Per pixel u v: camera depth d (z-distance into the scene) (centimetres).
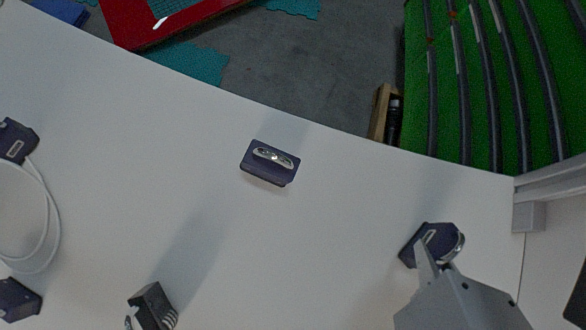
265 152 21.0
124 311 16.9
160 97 31.6
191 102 31.2
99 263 19.9
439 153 61.2
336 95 121.4
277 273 20.0
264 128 29.3
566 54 26.3
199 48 136.9
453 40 69.1
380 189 24.3
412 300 10.8
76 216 22.7
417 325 8.5
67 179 25.1
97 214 23.1
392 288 17.4
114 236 21.9
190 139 28.6
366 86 123.5
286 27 145.4
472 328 5.3
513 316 5.5
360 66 130.2
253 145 23.4
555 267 9.9
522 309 10.3
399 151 26.7
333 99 120.3
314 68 130.3
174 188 25.3
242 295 18.7
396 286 17.5
